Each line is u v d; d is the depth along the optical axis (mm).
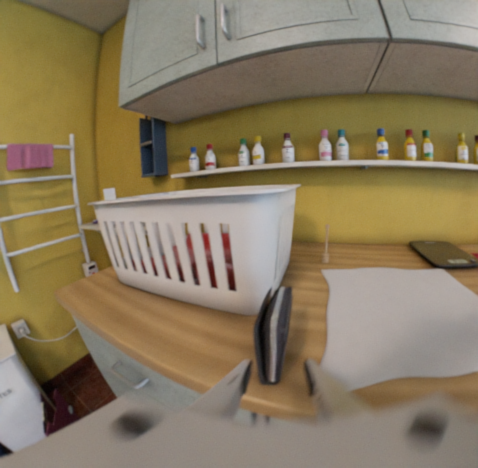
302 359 224
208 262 370
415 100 478
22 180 655
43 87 707
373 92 523
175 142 865
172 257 349
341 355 218
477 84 287
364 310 303
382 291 348
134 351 244
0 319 544
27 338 659
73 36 758
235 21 357
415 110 487
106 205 384
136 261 397
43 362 706
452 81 326
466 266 344
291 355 234
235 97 619
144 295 405
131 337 270
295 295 386
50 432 322
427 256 429
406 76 380
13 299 634
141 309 351
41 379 658
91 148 1102
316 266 512
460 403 93
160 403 322
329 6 277
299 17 308
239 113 727
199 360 233
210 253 553
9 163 578
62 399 514
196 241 317
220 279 324
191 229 314
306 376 97
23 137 674
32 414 382
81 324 390
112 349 335
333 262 525
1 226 608
